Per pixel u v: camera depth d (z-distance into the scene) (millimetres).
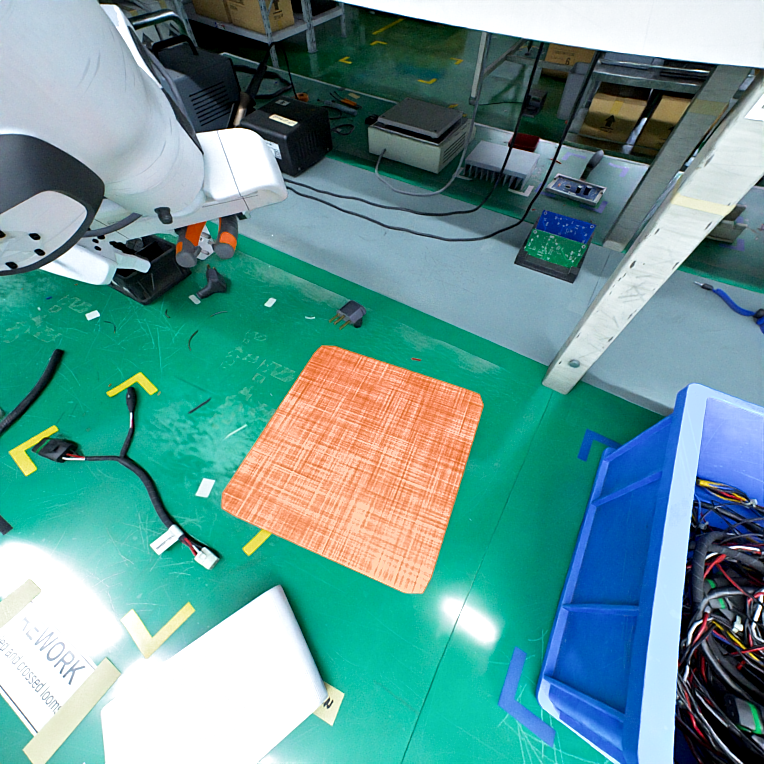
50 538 407
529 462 465
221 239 384
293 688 317
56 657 351
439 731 325
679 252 315
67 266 418
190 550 401
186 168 270
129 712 310
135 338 567
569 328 596
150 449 466
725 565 358
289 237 718
